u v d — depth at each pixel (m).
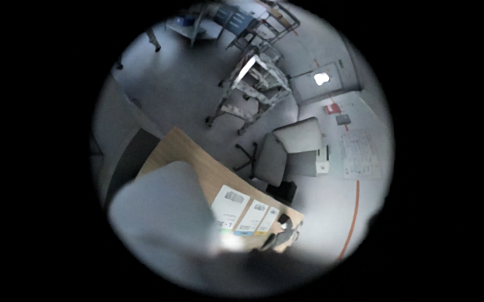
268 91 1.689
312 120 0.457
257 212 0.249
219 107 0.656
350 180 0.597
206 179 0.172
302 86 2.247
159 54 0.408
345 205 0.474
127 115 0.082
